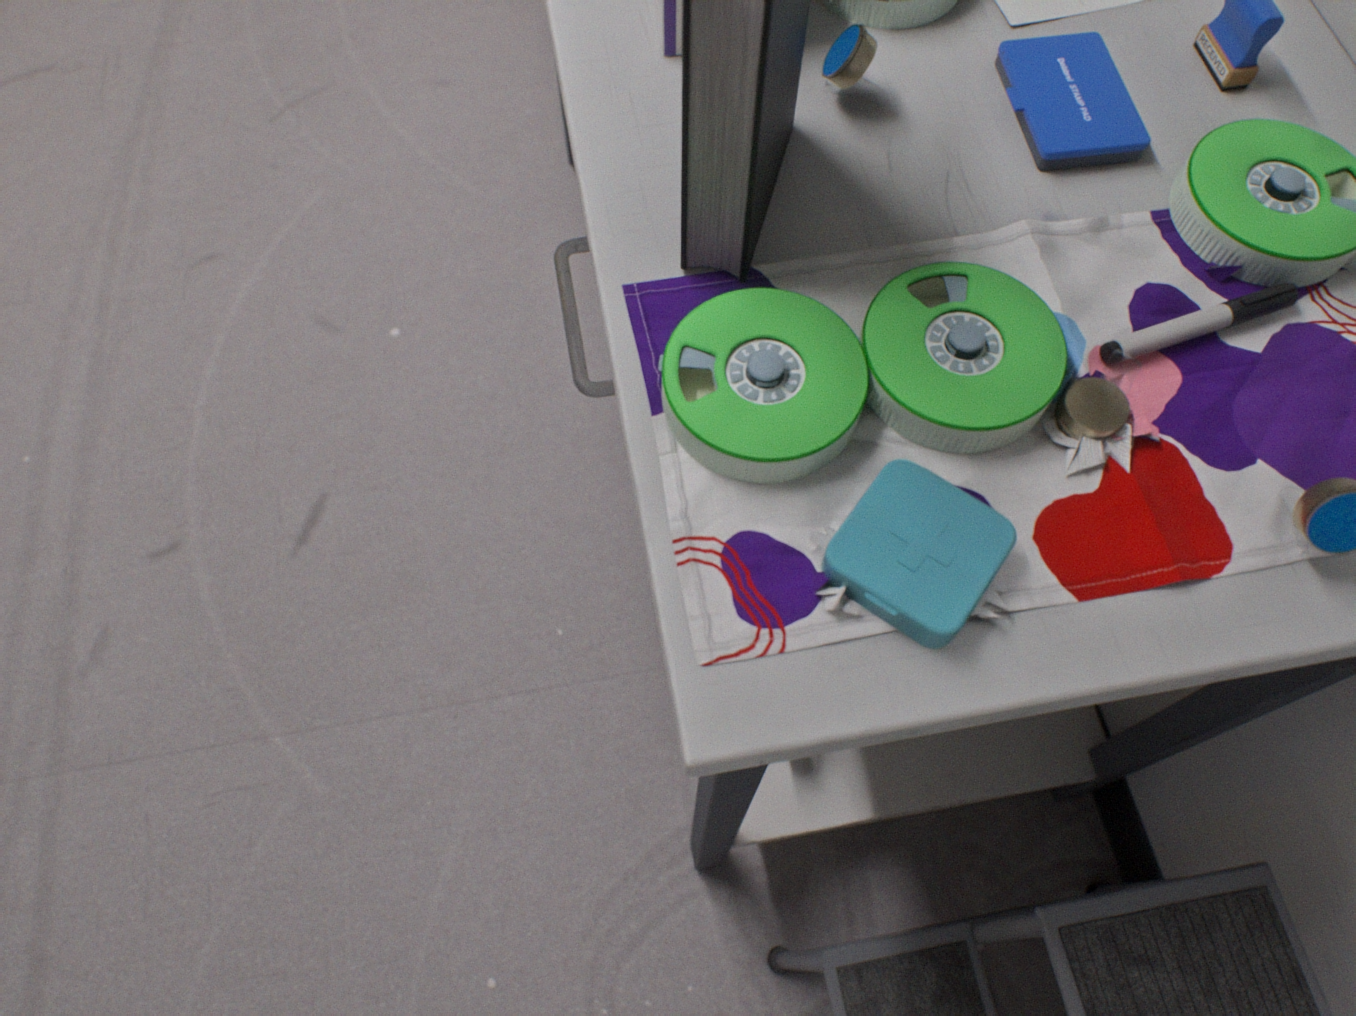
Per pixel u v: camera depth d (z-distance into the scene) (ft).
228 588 4.893
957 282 1.935
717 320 1.880
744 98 1.639
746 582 1.748
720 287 2.034
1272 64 2.337
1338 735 2.880
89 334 5.559
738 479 1.829
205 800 4.444
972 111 2.264
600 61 2.329
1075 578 1.755
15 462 5.197
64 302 5.656
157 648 4.755
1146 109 2.270
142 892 4.273
